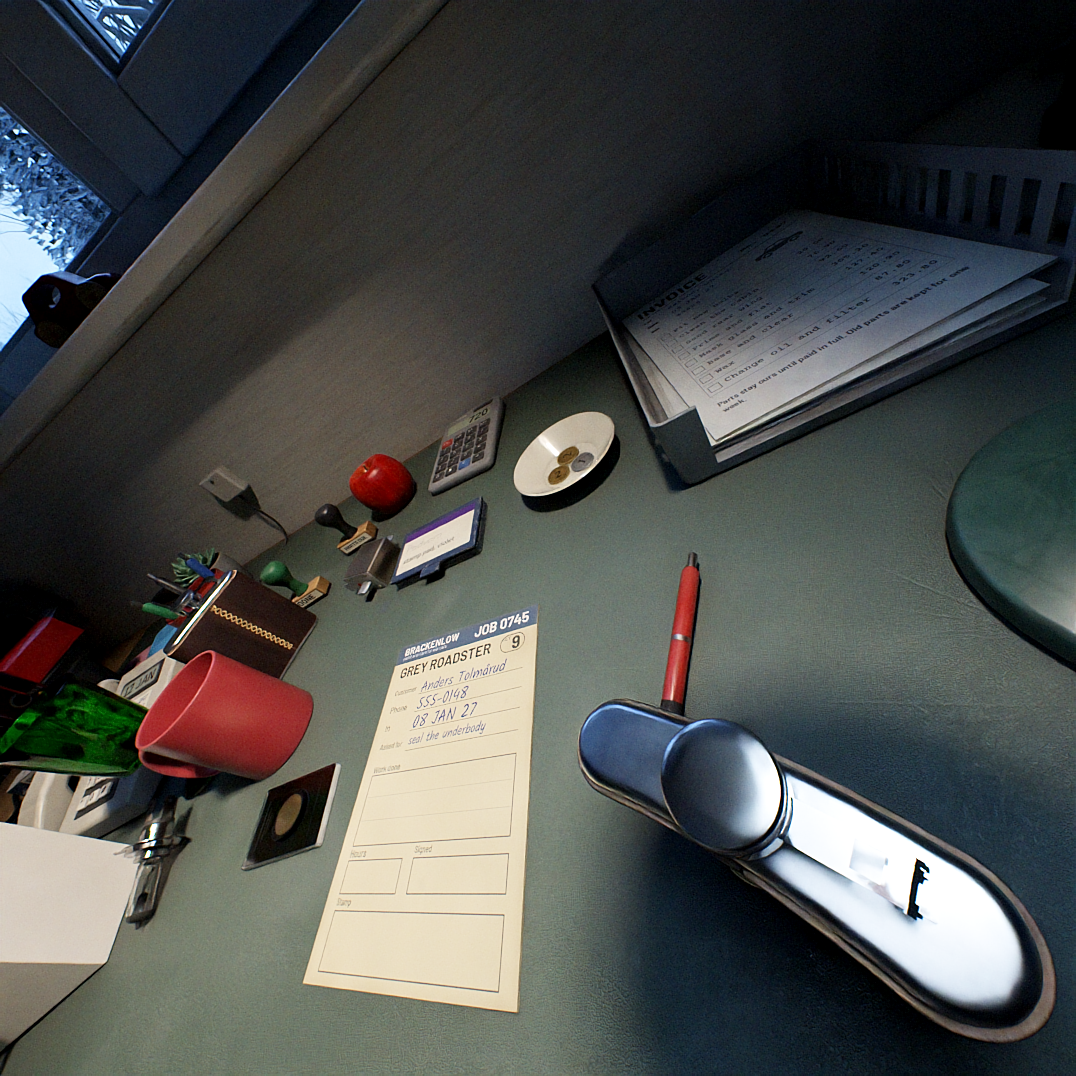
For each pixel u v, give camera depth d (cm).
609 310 54.3
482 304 55.9
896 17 41.3
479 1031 18.8
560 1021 17.5
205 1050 25.2
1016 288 25.7
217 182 41.9
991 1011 6.6
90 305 52.0
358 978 22.8
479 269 53.1
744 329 37.8
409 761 30.0
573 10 39.6
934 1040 12.8
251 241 49.7
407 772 29.5
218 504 74.5
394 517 57.7
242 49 45.3
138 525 76.4
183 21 43.8
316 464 70.4
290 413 64.1
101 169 52.3
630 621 27.5
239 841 34.7
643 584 28.7
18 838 34.7
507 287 54.7
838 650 20.3
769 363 33.1
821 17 40.9
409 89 42.3
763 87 43.9
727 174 48.5
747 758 8.9
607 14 39.9
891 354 27.7
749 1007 15.1
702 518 29.5
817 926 8.4
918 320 27.8
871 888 7.3
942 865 7.7
